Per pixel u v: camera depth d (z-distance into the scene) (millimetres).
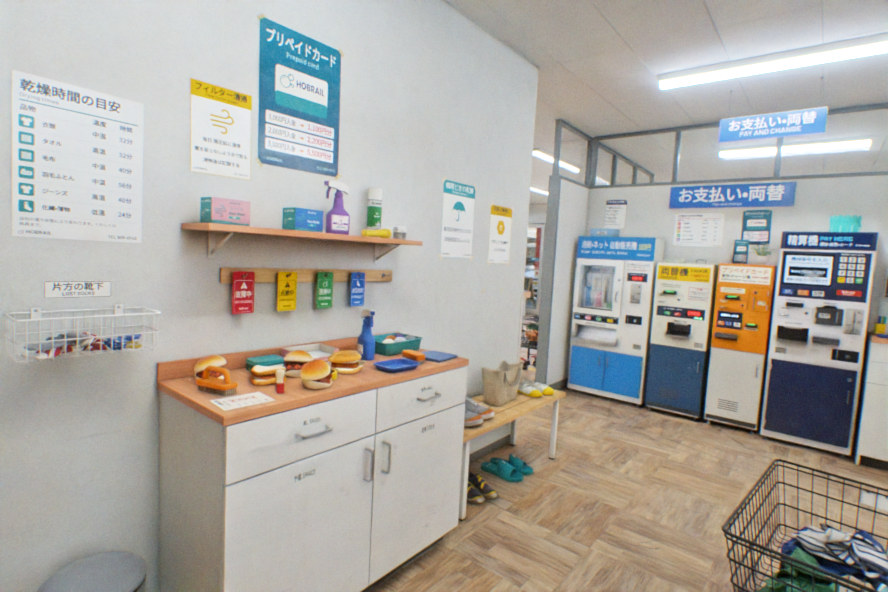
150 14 1412
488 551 2096
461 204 2679
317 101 1887
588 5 2397
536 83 3205
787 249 3540
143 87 1416
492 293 3014
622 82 3387
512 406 2774
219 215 1490
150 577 1557
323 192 1950
